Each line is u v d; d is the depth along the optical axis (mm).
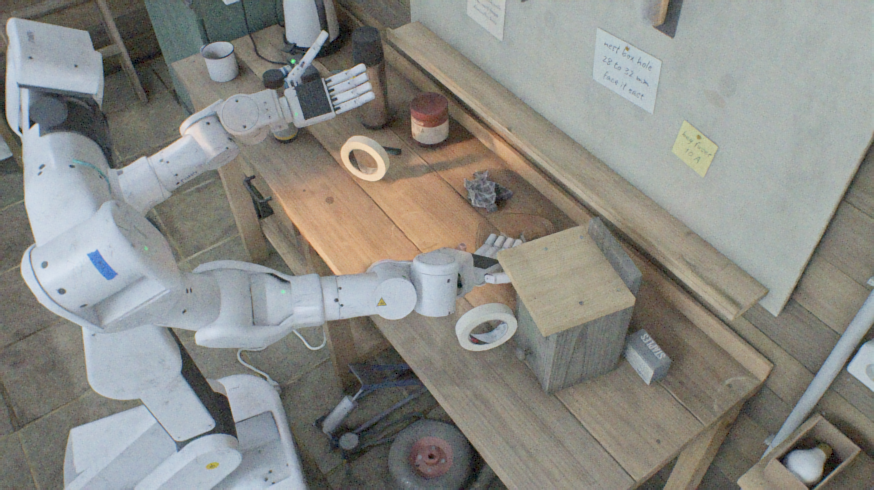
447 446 2197
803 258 1151
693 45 1141
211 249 2824
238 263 1186
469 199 1724
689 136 1234
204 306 1117
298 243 2529
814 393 1264
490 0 1531
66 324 2602
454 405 1364
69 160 961
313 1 2021
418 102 1805
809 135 1040
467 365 1421
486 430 1329
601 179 1432
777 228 1167
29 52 923
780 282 1215
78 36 1003
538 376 1382
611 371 1404
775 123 1079
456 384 1394
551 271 1246
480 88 1636
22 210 2991
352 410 2243
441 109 1783
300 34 2082
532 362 1392
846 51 938
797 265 1168
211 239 2858
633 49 1250
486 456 1310
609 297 1206
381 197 1735
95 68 965
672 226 1344
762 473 1231
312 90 1472
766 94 1069
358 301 1242
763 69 1054
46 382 2444
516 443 1310
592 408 1353
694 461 1573
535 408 1356
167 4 2366
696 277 1248
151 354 1293
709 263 1284
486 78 1661
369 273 1282
